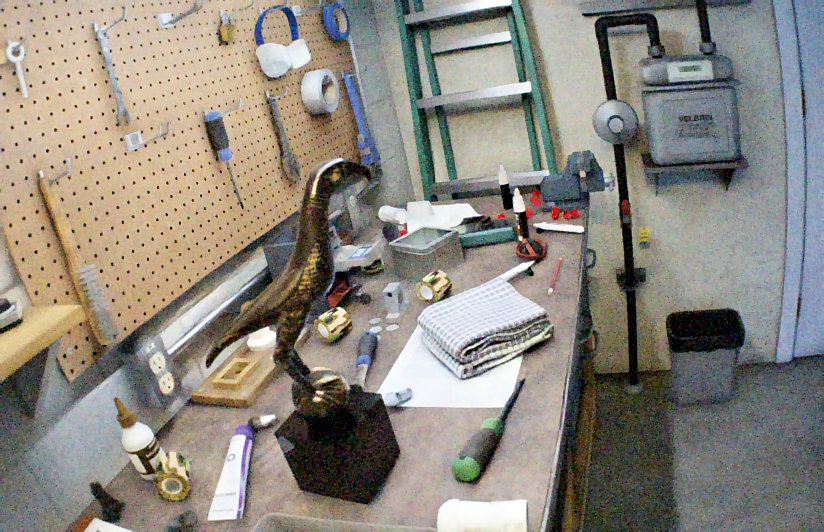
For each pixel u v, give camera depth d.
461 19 1.774
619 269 1.990
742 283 1.864
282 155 1.247
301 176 1.321
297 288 0.565
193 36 0.952
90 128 0.728
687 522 1.391
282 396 0.891
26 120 0.611
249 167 1.127
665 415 1.861
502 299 0.928
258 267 1.175
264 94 1.183
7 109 0.578
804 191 1.649
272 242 1.131
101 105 0.748
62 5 0.649
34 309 0.558
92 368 0.736
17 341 0.466
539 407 0.737
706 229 1.829
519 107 1.853
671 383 2.019
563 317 0.948
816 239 1.700
